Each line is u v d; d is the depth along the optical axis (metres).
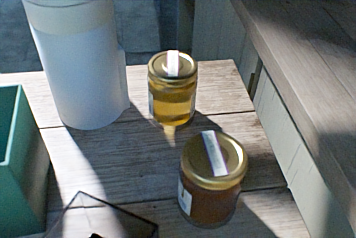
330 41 0.541
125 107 0.462
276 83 0.508
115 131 0.436
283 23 0.578
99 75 0.384
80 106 0.406
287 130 0.528
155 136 0.431
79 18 0.327
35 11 0.323
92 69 0.373
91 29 0.341
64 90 0.390
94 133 0.433
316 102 0.437
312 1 0.638
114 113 0.441
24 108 0.320
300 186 0.500
